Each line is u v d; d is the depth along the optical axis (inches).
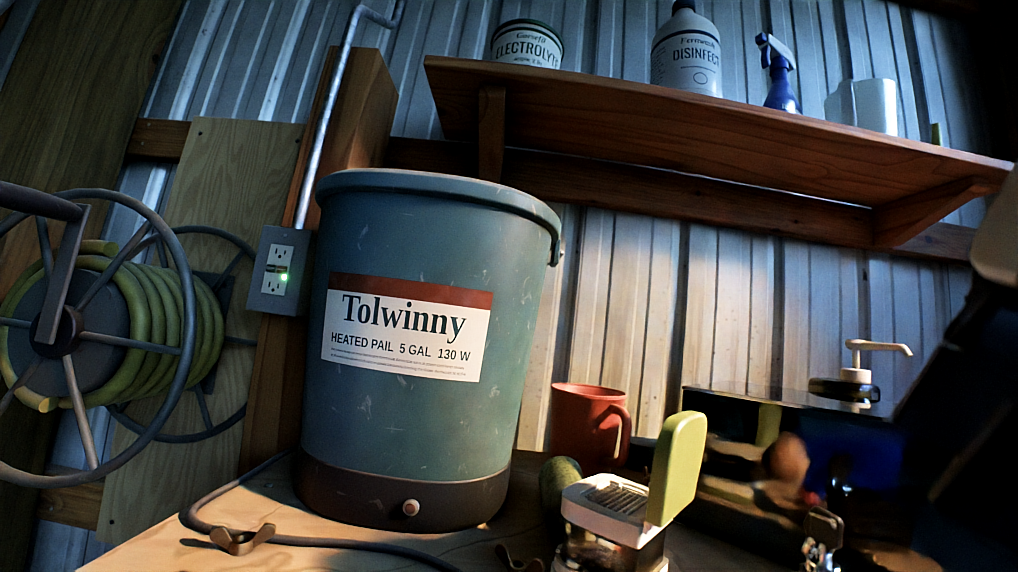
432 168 27.36
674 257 29.48
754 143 22.37
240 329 24.27
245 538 10.08
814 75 32.10
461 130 26.09
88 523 22.38
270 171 26.08
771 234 29.01
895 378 27.95
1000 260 4.09
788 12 33.37
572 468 15.84
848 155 21.69
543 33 21.55
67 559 23.42
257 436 18.87
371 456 12.56
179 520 10.55
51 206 14.03
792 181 26.39
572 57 31.10
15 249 20.23
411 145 27.58
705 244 28.96
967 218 30.55
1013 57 30.01
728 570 11.72
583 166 27.85
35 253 21.34
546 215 14.92
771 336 28.77
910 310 28.90
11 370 14.95
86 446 14.46
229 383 23.68
